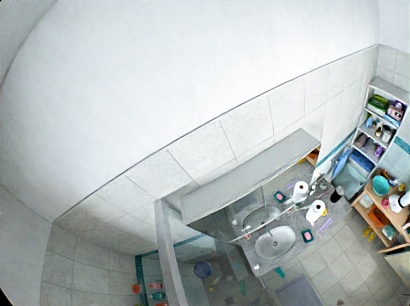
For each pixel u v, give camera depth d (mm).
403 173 640
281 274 1266
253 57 379
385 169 903
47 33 123
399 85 482
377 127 819
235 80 408
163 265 354
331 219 949
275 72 431
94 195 450
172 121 418
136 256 965
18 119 171
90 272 472
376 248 797
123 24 219
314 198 1172
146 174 484
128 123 369
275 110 516
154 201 577
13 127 165
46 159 290
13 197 226
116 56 258
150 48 281
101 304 348
